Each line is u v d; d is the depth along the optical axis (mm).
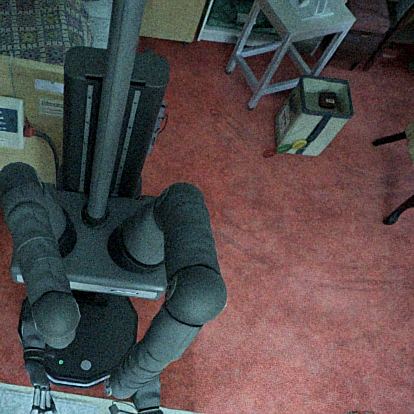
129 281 977
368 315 2071
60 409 1128
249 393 1921
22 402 1131
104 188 899
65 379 1669
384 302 2098
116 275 980
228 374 1948
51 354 1118
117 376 817
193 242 625
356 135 2461
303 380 1949
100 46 1787
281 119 2358
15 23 1614
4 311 2021
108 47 607
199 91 2542
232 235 2204
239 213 2252
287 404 1909
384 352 2008
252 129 2453
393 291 2121
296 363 1976
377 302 2097
